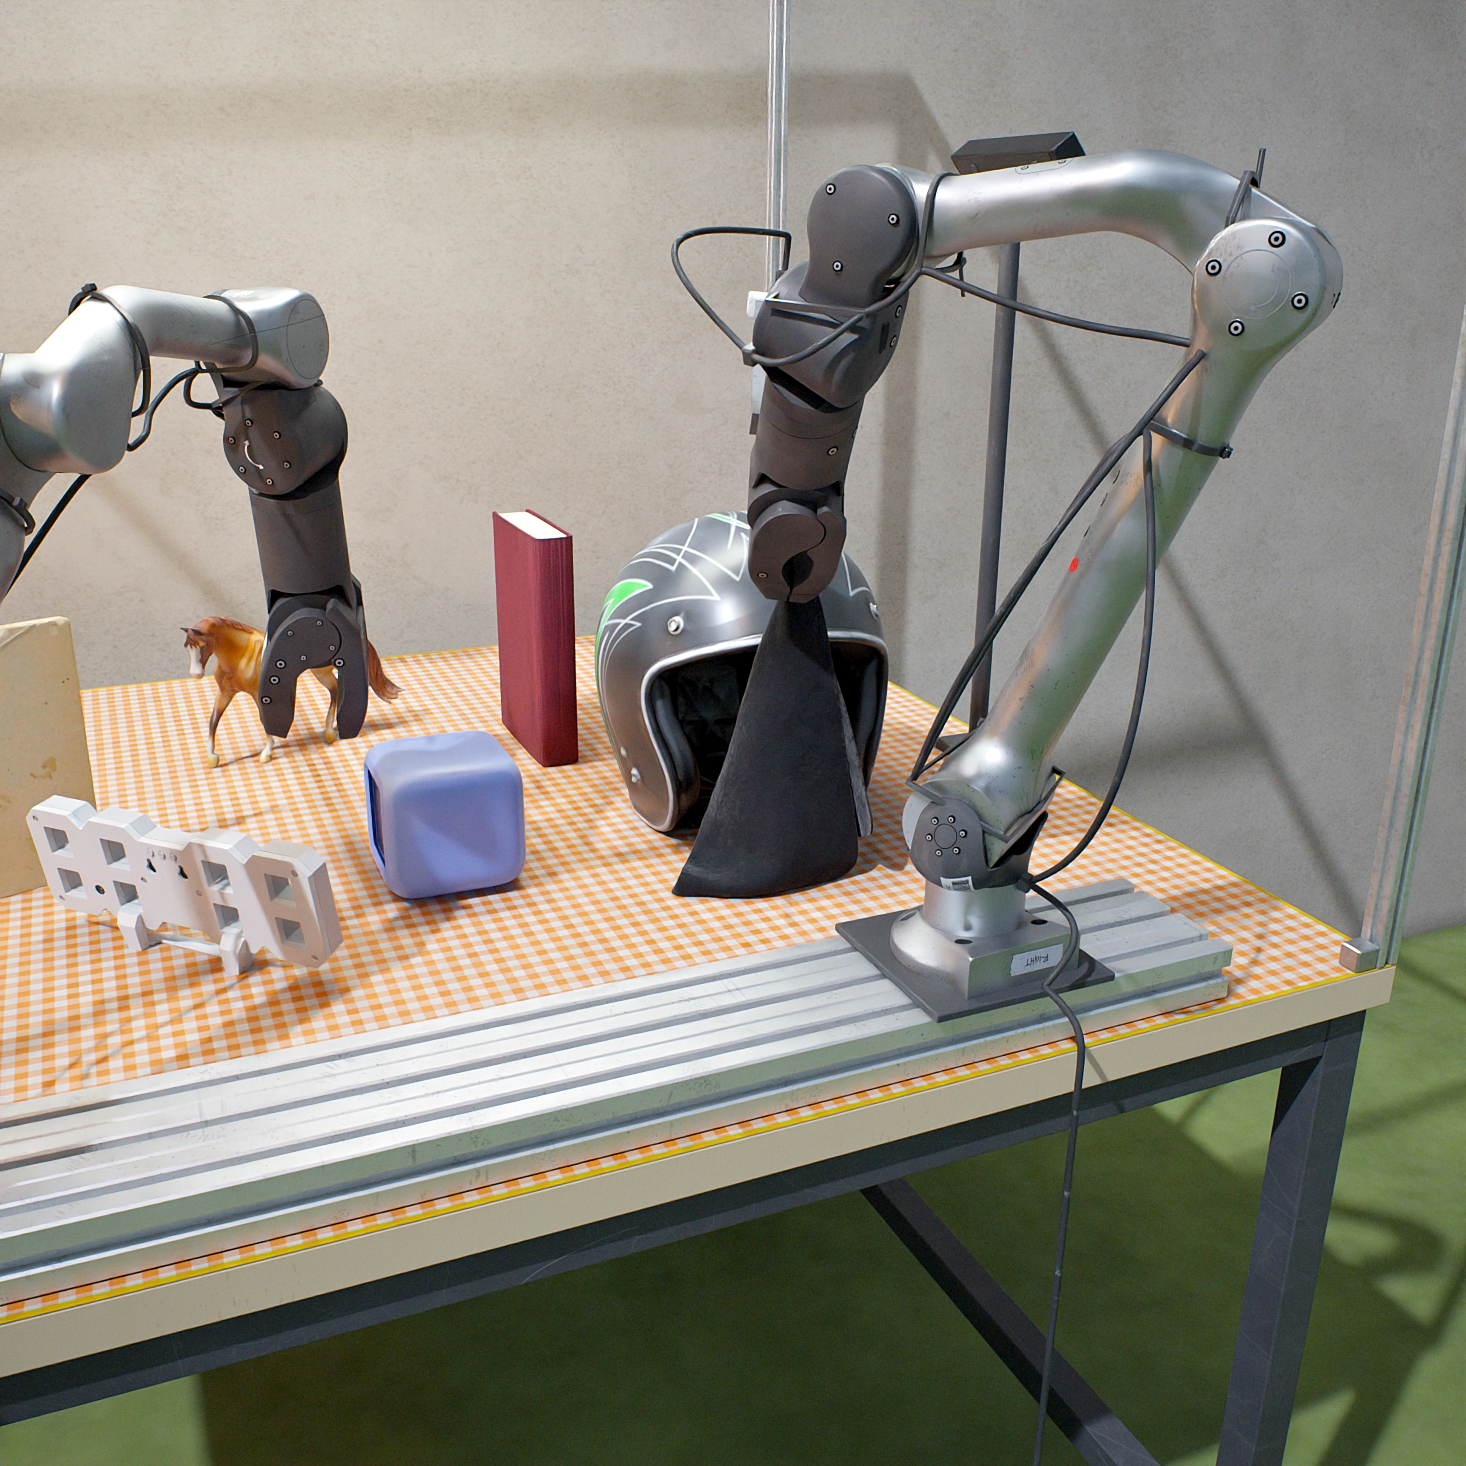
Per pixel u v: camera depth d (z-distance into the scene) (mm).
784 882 1121
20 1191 710
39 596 1692
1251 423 2319
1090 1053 929
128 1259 709
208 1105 783
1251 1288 1149
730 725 1369
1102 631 834
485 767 1092
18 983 985
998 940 907
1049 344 2126
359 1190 754
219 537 1752
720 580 1145
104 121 1569
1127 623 2343
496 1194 779
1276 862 2652
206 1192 716
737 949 1047
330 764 1391
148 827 1000
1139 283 2155
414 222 1729
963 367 2082
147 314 850
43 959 1017
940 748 1444
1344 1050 1055
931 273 811
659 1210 835
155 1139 753
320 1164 738
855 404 906
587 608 1968
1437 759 2742
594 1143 804
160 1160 736
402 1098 793
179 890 995
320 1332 765
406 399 1789
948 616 2203
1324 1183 1095
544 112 1748
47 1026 933
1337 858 2715
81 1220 693
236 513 1751
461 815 1085
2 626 1064
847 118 1900
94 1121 767
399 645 1881
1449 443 917
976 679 1409
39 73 1531
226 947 993
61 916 1081
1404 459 2474
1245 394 758
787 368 878
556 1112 787
